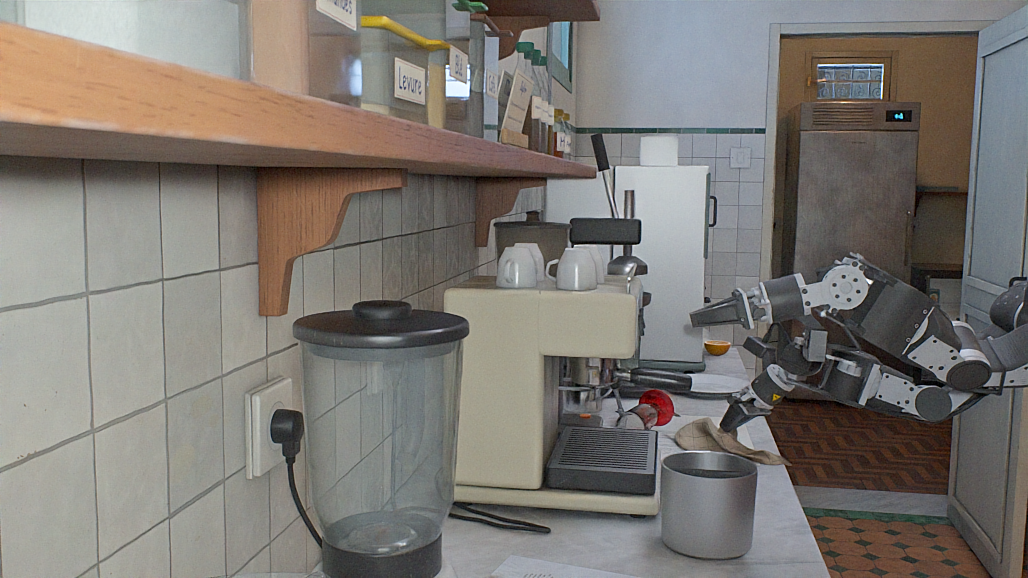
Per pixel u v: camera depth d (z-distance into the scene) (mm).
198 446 836
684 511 1220
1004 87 3389
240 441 919
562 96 3548
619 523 1344
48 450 632
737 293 1220
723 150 3966
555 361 1497
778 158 6523
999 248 3381
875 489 4325
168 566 791
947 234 6391
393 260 1414
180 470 806
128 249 718
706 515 1207
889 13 3801
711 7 3915
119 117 268
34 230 611
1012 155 3274
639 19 3969
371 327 743
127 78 272
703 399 2130
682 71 3962
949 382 1257
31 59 231
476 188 1993
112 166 694
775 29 3878
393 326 748
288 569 1049
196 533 838
